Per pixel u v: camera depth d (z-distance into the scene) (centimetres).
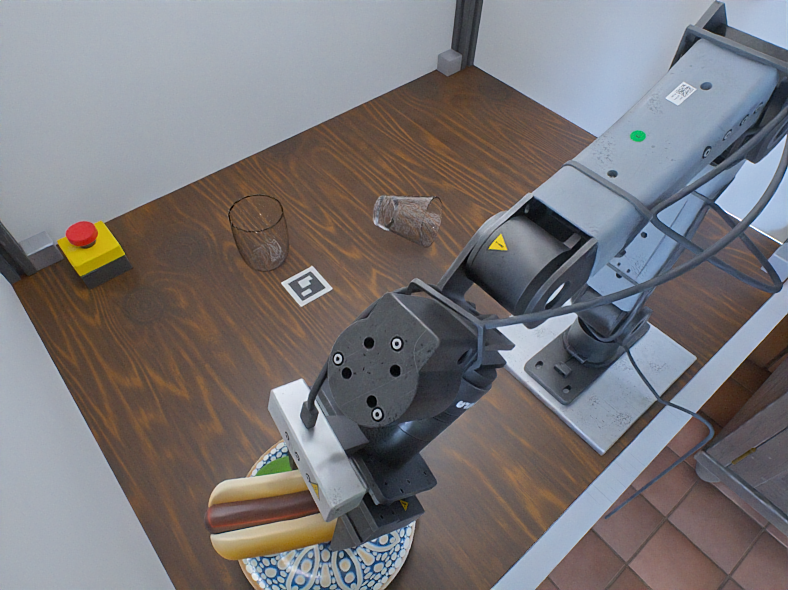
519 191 94.6
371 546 58.7
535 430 67.7
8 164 73.3
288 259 84.3
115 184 85.4
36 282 80.8
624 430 66.7
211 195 92.8
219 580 57.1
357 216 90.3
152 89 79.7
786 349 150.9
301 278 82.0
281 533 42.2
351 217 90.1
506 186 95.3
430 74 116.9
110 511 51.3
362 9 95.3
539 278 32.9
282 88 94.7
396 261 84.3
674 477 138.5
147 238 86.5
